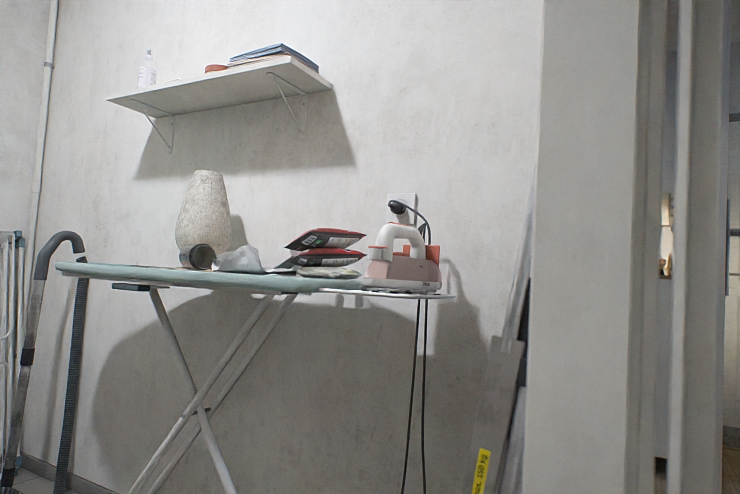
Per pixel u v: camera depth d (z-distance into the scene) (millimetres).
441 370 1224
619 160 548
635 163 552
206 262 1259
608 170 553
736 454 2863
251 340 1534
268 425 1475
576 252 563
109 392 1857
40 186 2190
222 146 1666
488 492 692
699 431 513
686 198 526
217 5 1734
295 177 1500
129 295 1845
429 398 1233
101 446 1854
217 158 1673
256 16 1636
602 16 569
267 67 1326
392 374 1288
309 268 1142
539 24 1173
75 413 1951
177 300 1714
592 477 536
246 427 1516
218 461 1250
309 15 1524
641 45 559
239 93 1534
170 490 1656
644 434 528
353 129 1410
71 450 1944
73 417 1903
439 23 1303
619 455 526
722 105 567
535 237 586
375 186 1359
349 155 1410
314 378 1407
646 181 547
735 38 3079
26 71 2169
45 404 2058
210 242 1430
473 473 705
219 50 1711
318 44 1498
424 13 1327
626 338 531
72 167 2101
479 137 1223
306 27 1526
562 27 590
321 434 1381
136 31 1955
